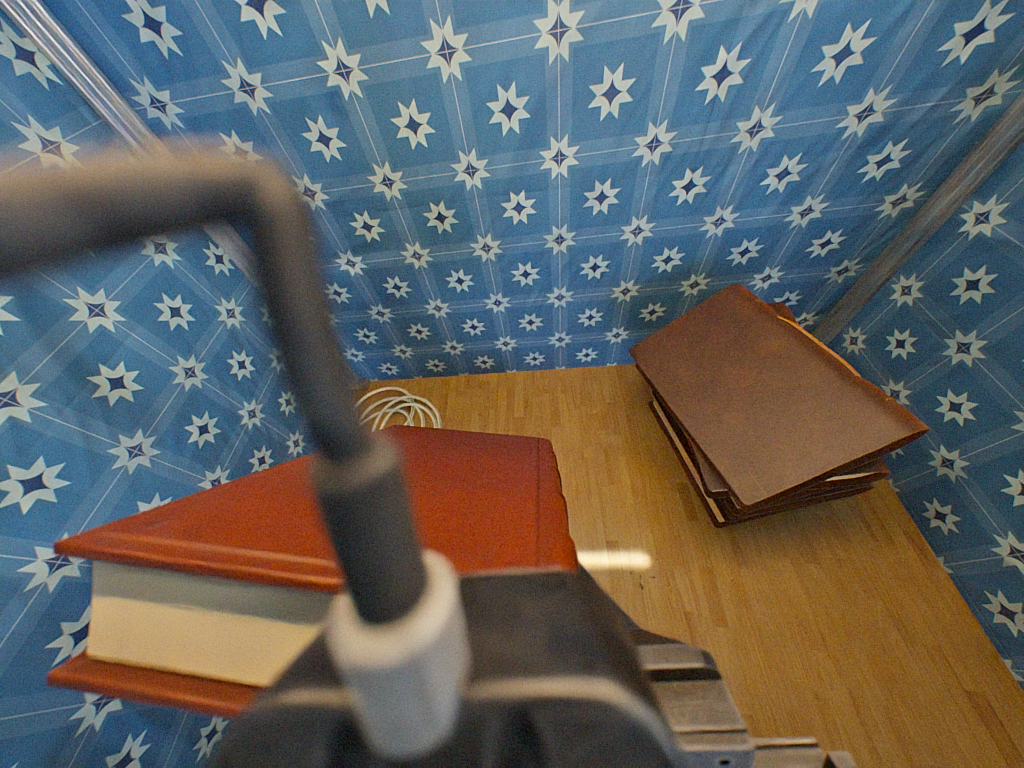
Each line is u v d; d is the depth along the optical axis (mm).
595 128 333
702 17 272
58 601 273
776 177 367
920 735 337
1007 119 316
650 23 275
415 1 268
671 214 402
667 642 102
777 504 393
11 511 252
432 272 476
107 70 306
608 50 288
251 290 471
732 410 342
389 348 613
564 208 398
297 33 284
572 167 362
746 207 393
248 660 88
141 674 90
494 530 110
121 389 321
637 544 464
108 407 311
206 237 412
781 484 297
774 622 399
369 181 378
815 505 462
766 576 425
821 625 392
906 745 335
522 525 115
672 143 343
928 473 416
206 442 397
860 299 475
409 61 296
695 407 362
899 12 268
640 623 415
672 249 439
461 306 527
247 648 88
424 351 617
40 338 272
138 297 339
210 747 381
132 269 336
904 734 339
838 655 376
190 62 300
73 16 279
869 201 385
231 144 352
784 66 294
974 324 363
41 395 271
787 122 327
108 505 307
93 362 303
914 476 433
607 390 610
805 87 305
